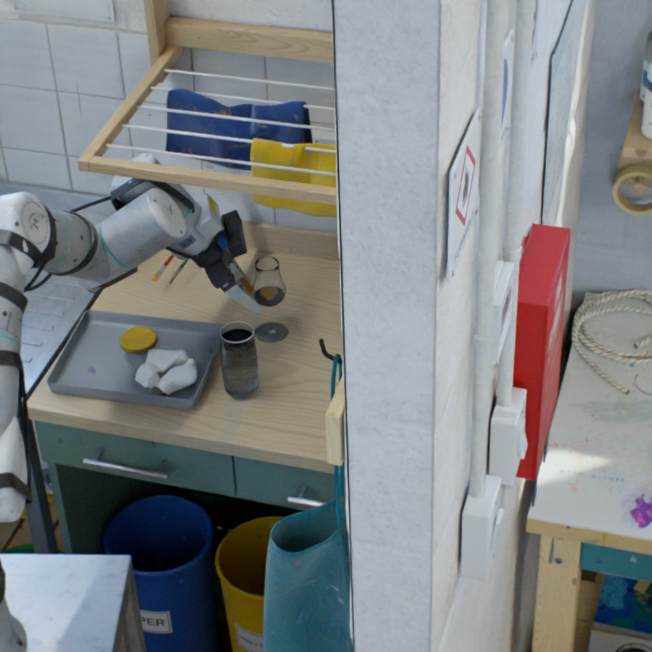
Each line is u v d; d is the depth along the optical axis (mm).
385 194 1462
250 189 2492
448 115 1410
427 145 1414
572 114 2494
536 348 2025
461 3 1381
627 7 2614
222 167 3062
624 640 3055
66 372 2831
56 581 2480
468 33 1441
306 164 2605
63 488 2955
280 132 2747
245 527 3163
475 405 1793
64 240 2454
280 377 2803
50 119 3115
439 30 1340
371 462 1687
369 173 1452
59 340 2916
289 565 1955
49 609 2432
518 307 1992
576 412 2696
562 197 2505
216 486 2775
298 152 2586
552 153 2225
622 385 2736
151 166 2537
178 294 3022
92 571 2495
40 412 2760
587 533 2475
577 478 2561
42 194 3221
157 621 3157
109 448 2797
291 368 2823
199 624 3214
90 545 3137
